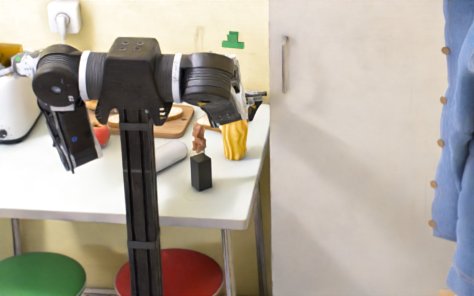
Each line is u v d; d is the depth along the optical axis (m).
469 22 2.029
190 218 2.794
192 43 3.297
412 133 2.810
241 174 2.970
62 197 2.891
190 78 2.418
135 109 2.471
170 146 3.026
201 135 2.852
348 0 2.693
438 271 2.958
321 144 2.855
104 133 3.095
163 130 3.158
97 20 3.307
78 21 3.281
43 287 3.062
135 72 2.408
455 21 2.041
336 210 2.925
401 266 2.967
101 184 2.942
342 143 2.846
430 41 2.707
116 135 3.174
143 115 2.475
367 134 2.827
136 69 2.404
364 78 2.768
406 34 2.708
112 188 2.924
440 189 2.186
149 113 2.499
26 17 3.333
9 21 3.345
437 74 2.739
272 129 2.856
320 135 2.845
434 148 2.819
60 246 3.641
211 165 2.889
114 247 3.616
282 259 3.006
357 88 2.781
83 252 3.639
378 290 3.005
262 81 3.316
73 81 2.437
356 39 2.730
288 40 2.754
